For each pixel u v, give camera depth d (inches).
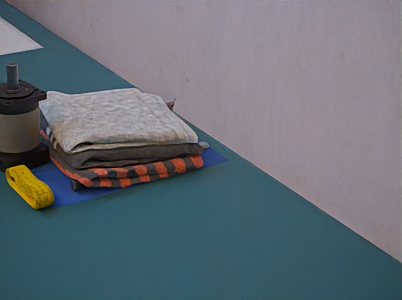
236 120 48.89
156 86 56.35
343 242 32.06
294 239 32.14
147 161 36.00
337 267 30.41
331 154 42.06
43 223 32.37
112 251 30.78
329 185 42.74
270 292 28.79
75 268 29.61
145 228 32.42
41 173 36.24
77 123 36.95
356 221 41.48
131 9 57.00
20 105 34.72
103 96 40.05
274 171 46.71
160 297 28.24
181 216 33.41
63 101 38.89
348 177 41.29
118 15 58.88
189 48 51.61
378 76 37.85
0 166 36.10
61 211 33.31
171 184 35.90
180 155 36.70
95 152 34.77
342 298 28.58
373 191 39.89
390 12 36.24
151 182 35.98
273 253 31.14
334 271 30.15
